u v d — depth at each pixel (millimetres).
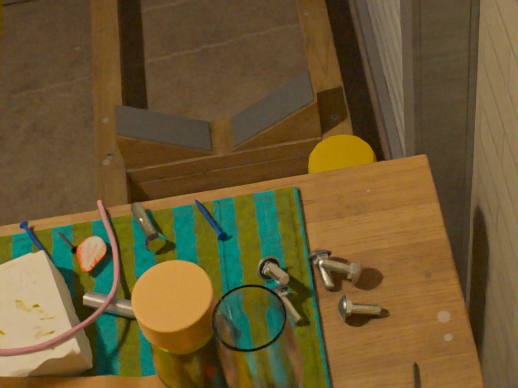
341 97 2160
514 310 1488
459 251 1824
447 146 1594
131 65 2431
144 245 1057
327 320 1002
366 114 2270
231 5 2500
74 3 2569
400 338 982
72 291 1049
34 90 2425
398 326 989
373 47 2273
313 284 1026
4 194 2267
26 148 2331
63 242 1083
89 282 1052
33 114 2384
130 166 2117
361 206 1069
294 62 2377
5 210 2243
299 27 2435
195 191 2195
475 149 1592
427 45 1420
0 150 2337
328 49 2237
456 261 1848
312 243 1052
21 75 2456
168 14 2509
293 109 2053
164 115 2118
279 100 2087
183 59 2422
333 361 977
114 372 993
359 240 1047
